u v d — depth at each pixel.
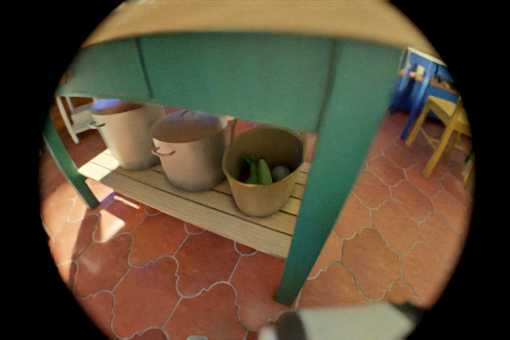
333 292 0.712
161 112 0.860
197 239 0.886
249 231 0.663
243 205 0.661
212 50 0.224
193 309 0.662
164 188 0.816
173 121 0.721
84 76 0.335
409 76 1.848
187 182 0.762
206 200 0.768
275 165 0.917
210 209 0.734
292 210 0.735
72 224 0.909
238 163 0.792
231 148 0.716
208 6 0.151
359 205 1.053
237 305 0.681
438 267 0.753
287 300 0.632
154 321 0.620
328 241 0.885
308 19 0.134
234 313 0.658
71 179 0.840
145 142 0.826
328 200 0.289
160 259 0.804
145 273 0.753
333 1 0.120
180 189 0.800
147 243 0.859
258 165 0.794
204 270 0.777
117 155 0.829
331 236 0.905
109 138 0.767
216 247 0.857
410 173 1.275
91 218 0.948
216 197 0.781
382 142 1.589
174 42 0.234
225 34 0.207
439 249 0.824
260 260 0.815
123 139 0.772
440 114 1.127
